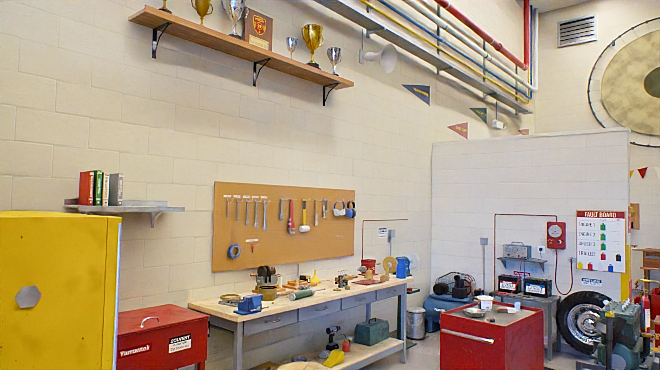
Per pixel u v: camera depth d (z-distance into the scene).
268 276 3.846
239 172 3.815
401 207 5.847
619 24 9.502
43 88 2.689
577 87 9.969
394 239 5.705
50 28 2.722
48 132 2.706
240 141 3.829
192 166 3.465
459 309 3.306
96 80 2.925
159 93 3.263
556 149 5.434
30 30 2.641
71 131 2.805
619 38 9.490
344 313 4.896
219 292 3.642
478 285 5.978
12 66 2.569
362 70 5.217
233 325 3.130
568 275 5.281
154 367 2.645
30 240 1.118
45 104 2.696
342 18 4.939
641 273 9.044
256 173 3.960
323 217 4.583
